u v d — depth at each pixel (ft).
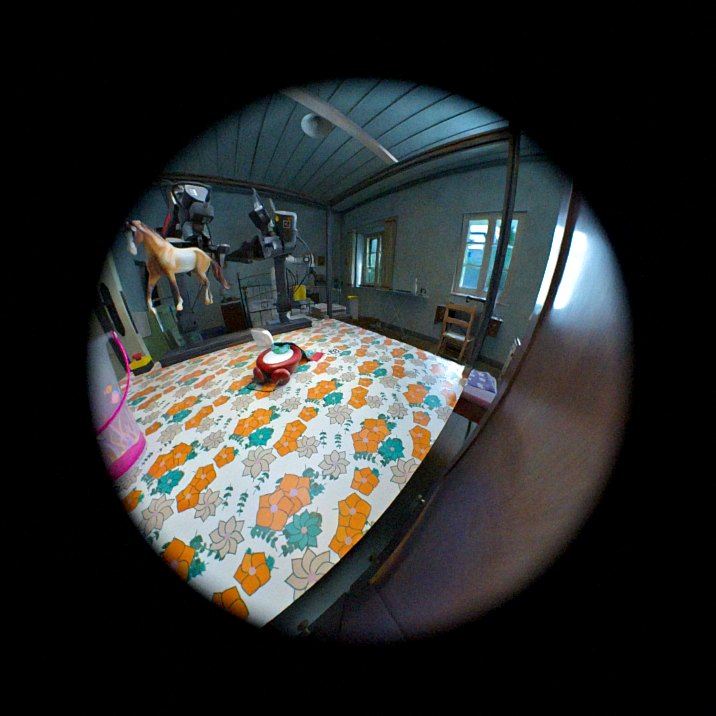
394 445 0.845
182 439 0.673
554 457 0.192
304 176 5.943
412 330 10.099
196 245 0.787
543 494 0.168
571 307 0.303
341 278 14.018
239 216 6.815
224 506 0.457
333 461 0.745
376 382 1.407
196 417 0.846
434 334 8.973
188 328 1.513
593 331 0.187
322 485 0.628
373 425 0.976
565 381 0.256
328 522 0.490
